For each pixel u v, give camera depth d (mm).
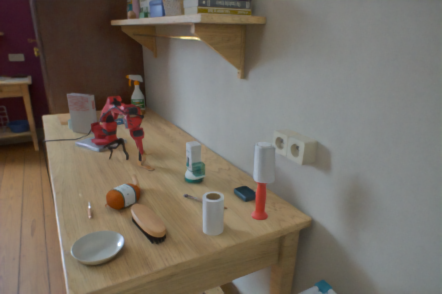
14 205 2403
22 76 3391
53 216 2273
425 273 663
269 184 1104
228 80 1230
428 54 589
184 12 1015
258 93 1073
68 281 669
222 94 1289
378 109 695
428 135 612
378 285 772
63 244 783
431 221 634
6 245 1962
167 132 1655
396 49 639
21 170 2993
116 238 791
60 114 1958
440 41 568
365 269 798
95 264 709
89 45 1981
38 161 3201
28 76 3513
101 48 2019
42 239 2024
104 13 1964
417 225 661
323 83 819
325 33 787
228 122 1284
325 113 829
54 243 1989
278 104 990
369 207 758
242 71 1117
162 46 1802
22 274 1735
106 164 1249
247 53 1091
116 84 2134
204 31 1006
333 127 814
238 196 1027
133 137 1179
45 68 1911
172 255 752
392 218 709
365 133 734
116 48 2062
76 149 1398
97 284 662
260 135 1103
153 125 1771
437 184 613
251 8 1031
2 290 1627
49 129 1665
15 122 3516
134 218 843
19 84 3165
